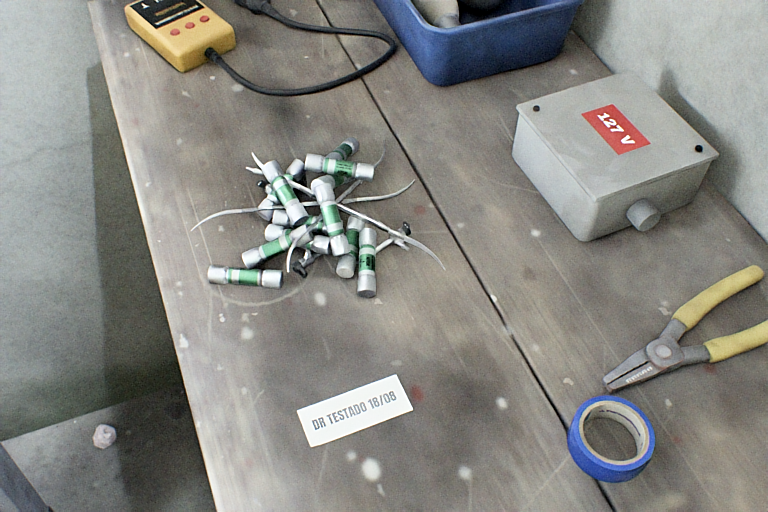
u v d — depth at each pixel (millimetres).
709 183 622
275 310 541
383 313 540
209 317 537
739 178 597
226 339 525
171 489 1327
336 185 589
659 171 554
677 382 507
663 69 646
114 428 1398
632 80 619
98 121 950
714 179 625
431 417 490
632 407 474
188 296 548
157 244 578
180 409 1418
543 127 583
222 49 715
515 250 577
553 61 721
